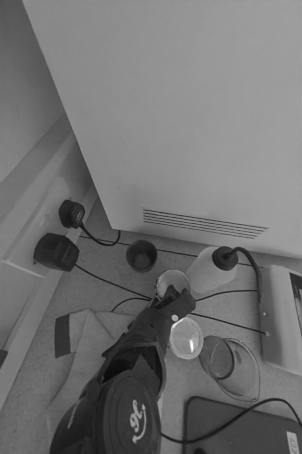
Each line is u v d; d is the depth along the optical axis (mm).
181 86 160
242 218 320
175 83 159
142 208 347
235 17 120
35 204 230
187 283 353
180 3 119
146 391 143
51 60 161
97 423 111
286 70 139
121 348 175
